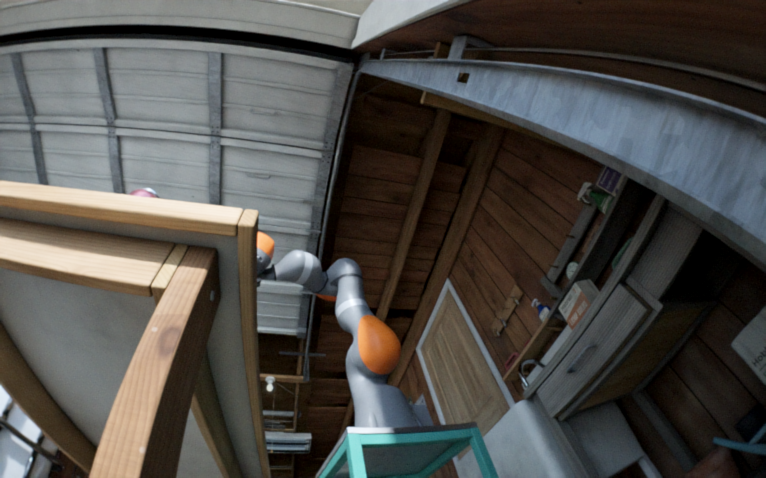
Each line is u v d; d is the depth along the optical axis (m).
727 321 0.674
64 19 0.855
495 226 2.101
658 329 0.642
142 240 0.329
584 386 0.683
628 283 0.637
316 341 4.863
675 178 0.126
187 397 0.251
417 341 3.072
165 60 1.209
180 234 0.346
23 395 0.353
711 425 0.626
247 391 0.531
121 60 1.133
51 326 0.362
